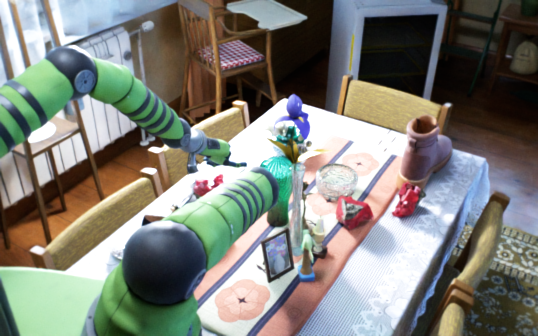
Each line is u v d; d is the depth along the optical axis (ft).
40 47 8.110
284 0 11.659
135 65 10.602
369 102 7.933
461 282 4.774
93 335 2.913
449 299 4.697
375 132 6.920
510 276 8.345
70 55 3.449
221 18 11.396
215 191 3.340
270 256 4.795
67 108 8.955
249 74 11.174
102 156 10.497
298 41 12.764
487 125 11.976
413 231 5.433
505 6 13.691
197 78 11.408
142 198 5.949
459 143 11.373
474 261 5.071
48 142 7.524
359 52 9.915
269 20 9.817
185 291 2.665
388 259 5.114
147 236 2.650
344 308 4.638
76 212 9.420
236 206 3.245
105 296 2.810
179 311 2.760
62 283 3.434
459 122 12.061
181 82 11.976
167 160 6.458
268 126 4.675
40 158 8.890
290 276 4.915
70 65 3.430
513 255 8.712
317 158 6.423
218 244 2.910
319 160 6.390
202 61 9.844
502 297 8.007
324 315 4.575
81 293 3.371
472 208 6.930
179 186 5.961
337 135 6.856
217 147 5.002
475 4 14.031
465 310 4.664
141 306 2.714
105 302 2.790
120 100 3.900
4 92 3.262
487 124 12.011
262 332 4.419
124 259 2.679
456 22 14.479
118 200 5.734
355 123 7.090
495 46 14.255
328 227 5.452
